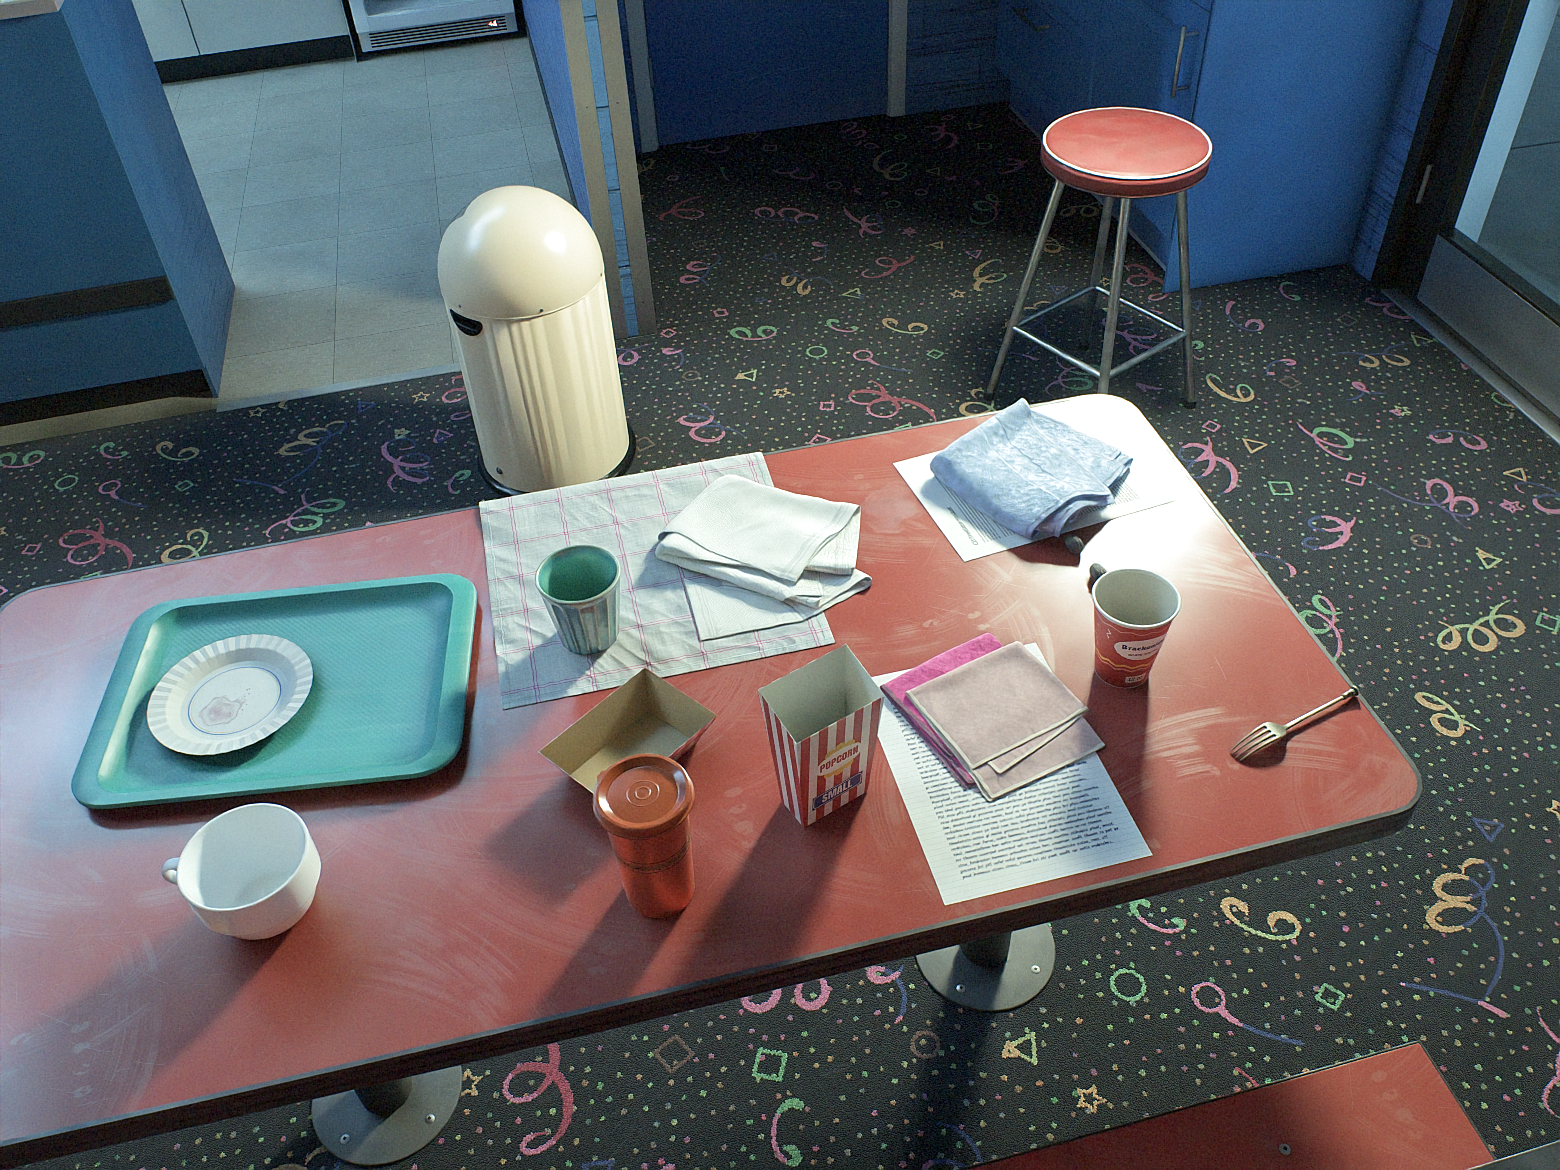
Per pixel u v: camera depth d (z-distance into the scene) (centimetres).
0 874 125.8
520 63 477.0
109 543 279.6
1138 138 256.9
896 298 340.6
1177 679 138.2
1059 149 255.7
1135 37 323.5
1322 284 337.3
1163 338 321.2
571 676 142.3
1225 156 312.9
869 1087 182.4
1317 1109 132.1
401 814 129.3
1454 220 311.8
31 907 122.8
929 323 330.8
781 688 119.3
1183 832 123.7
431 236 378.2
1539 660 236.4
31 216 278.0
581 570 144.9
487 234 247.0
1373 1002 188.2
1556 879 202.0
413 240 376.9
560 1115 181.2
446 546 159.7
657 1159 176.0
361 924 120.0
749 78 407.9
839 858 123.3
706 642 145.3
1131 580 136.2
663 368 320.7
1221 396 302.0
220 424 311.4
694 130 415.0
